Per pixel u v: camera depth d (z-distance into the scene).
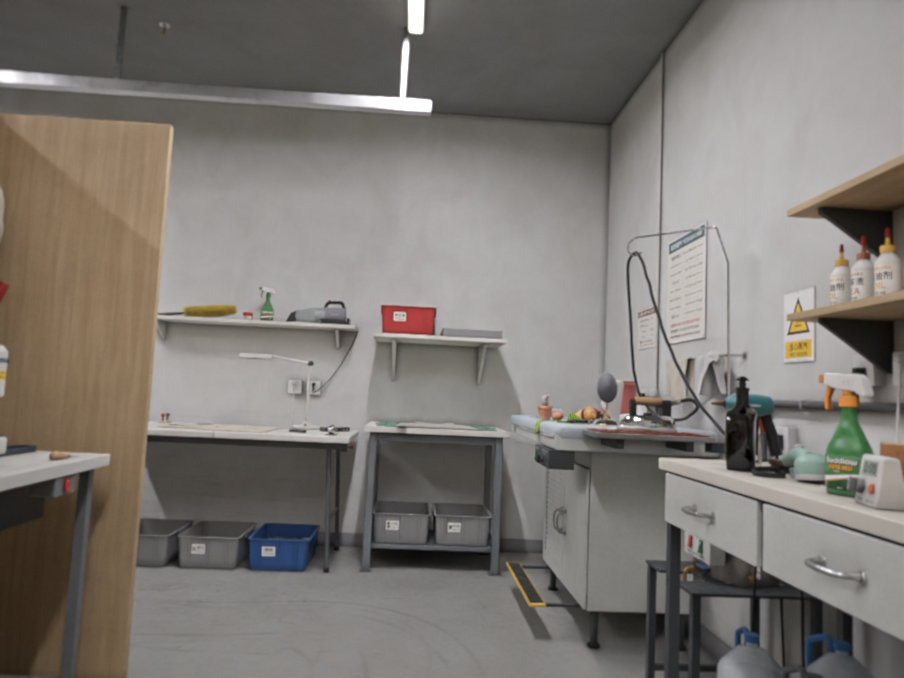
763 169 2.530
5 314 2.286
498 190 4.570
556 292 4.533
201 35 3.707
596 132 4.645
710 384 2.679
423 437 3.824
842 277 1.812
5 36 3.820
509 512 4.390
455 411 4.426
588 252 4.569
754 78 2.636
